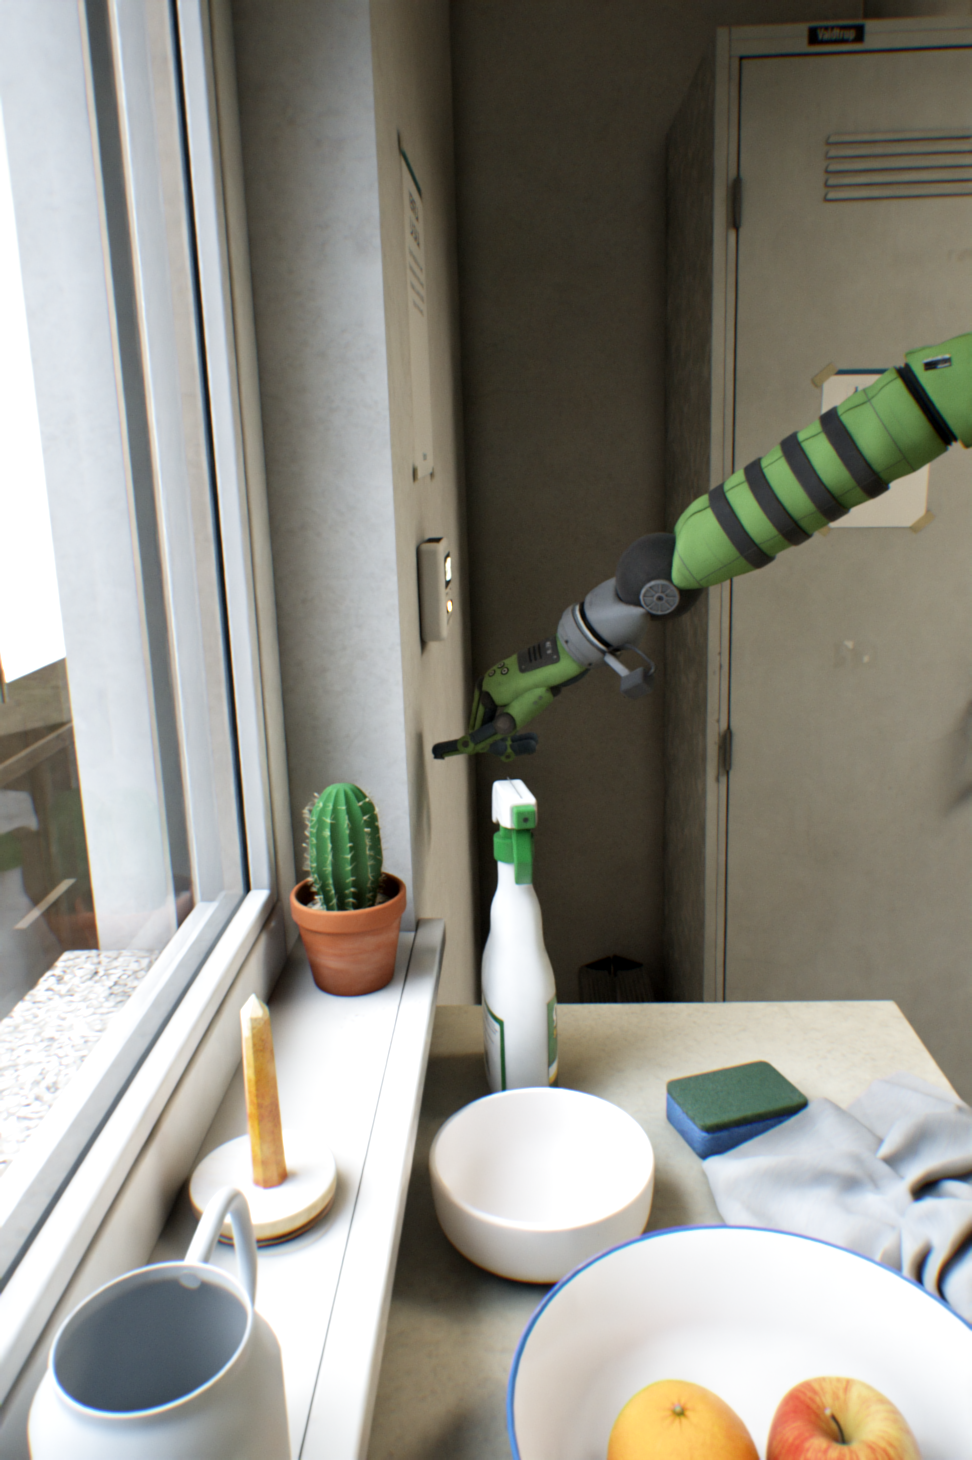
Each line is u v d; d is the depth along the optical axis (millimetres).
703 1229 637
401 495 929
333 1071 736
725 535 888
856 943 1632
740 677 1551
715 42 1376
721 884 1620
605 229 1890
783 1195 771
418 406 1078
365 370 847
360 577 882
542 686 998
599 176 1872
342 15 793
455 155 1873
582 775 2107
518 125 1859
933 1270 679
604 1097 910
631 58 1830
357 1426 466
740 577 1520
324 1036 781
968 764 1566
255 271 834
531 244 1900
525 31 1827
